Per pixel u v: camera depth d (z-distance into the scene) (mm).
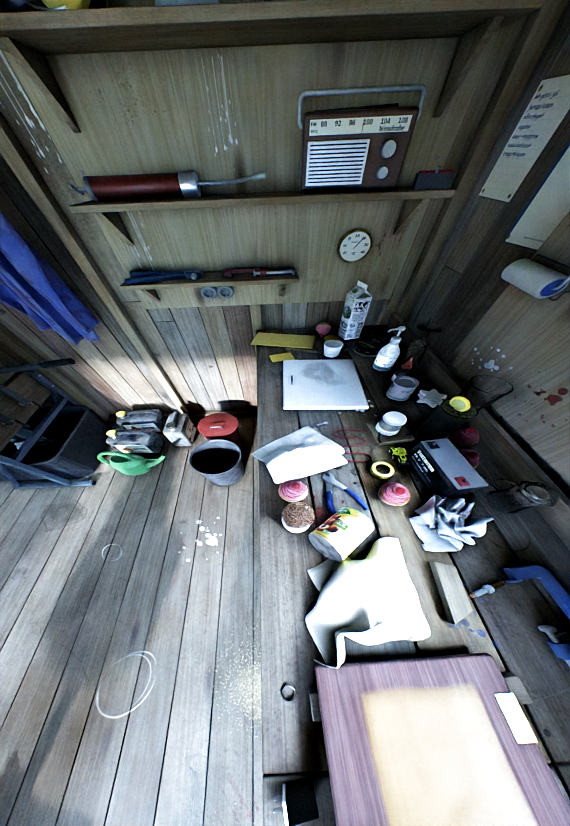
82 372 1476
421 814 283
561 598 430
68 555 1255
